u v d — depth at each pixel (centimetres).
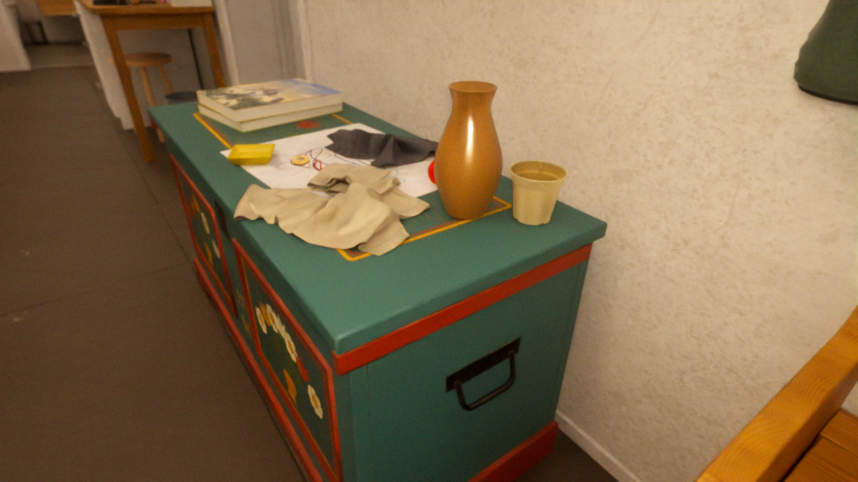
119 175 244.8
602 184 87.1
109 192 227.0
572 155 90.7
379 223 72.5
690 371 83.5
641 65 75.2
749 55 63.3
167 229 197.4
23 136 293.0
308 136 116.0
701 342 80.3
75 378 127.4
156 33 298.2
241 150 103.6
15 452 108.7
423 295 61.1
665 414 90.5
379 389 65.0
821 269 63.7
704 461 86.6
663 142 75.7
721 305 75.7
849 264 61.1
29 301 155.2
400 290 61.9
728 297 74.5
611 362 97.6
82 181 237.3
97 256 178.8
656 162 77.6
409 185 91.4
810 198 62.4
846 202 59.6
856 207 59.0
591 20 79.9
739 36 63.6
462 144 72.0
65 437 112.0
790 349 69.5
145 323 146.6
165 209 213.1
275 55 256.1
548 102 91.8
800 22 58.3
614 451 104.3
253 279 92.3
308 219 73.9
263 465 106.1
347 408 64.8
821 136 59.7
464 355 73.9
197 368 130.8
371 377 62.9
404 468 77.2
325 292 61.3
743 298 72.7
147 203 217.8
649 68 74.3
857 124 56.8
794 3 58.3
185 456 107.9
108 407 119.3
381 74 137.8
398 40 126.2
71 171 248.1
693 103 70.5
